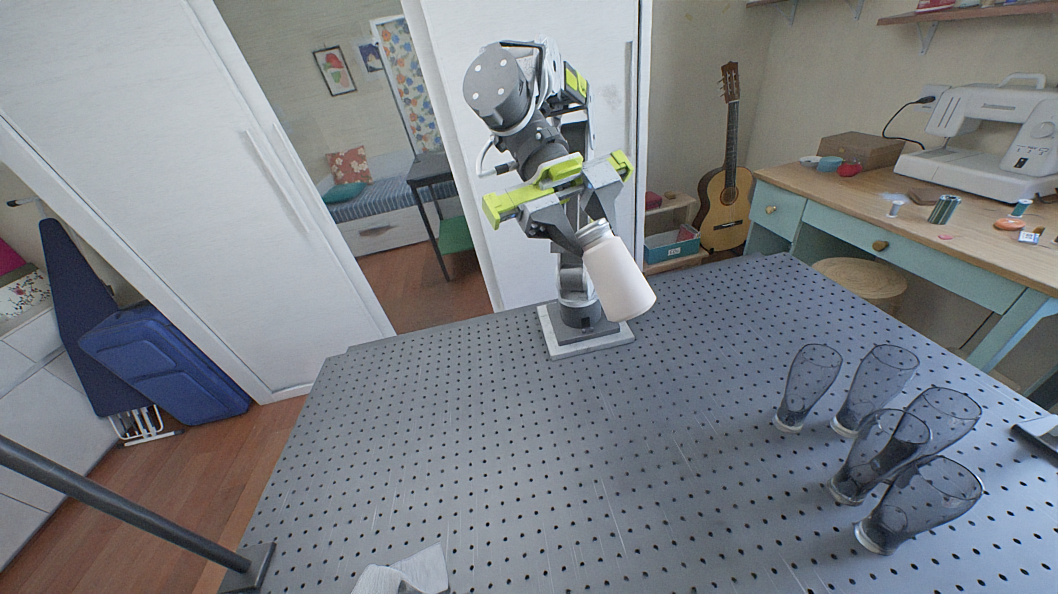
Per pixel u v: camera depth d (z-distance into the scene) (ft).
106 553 4.772
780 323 2.353
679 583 1.378
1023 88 3.149
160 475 5.686
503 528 1.654
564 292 2.487
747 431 1.811
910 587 1.250
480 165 1.330
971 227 3.108
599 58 4.189
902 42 4.222
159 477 5.657
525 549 1.569
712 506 1.570
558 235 1.215
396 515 1.794
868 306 2.331
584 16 3.927
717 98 6.428
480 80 1.115
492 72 1.100
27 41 3.356
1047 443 1.488
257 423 6.226
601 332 2.455
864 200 3.799
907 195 3.723
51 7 3.251
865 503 1.474
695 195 7.535
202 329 5.443
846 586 1.284
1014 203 3.273
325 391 2.632
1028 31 3.262
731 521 1.511
